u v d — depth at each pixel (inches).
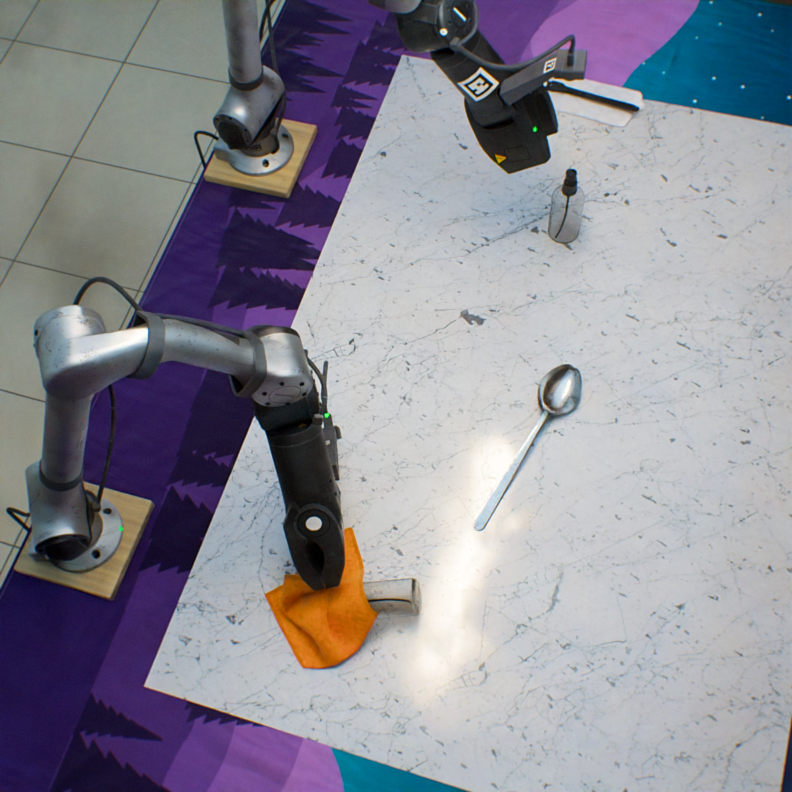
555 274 61.85
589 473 56.16
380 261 63.11
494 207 64.29
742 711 50.24
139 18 115.96
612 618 52.64
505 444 57.24
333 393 59.36
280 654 52.99
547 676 51.59
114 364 40.20
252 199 65.90
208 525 56.39
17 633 54.47
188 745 51.36
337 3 72.93
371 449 57.66
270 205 65.59
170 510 56.93
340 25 71.99
